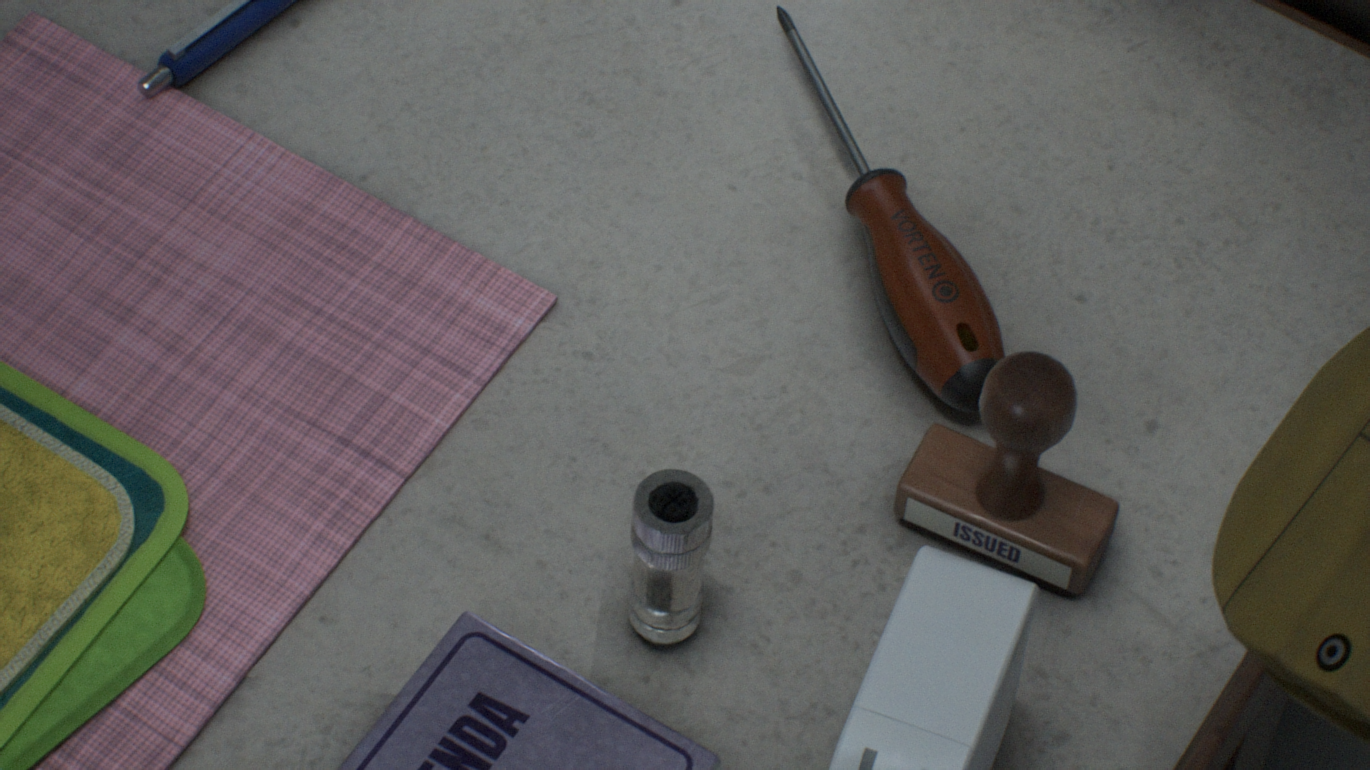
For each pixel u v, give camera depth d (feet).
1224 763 2.976
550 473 3.012
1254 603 2.394
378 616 2.919
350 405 3.033
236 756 2.834
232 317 3.083
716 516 2.993
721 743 2.863
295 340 3.072
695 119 3.252
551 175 3.205
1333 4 3.360
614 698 2.830
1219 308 3.150
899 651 2.642
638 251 3.158
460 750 2.794
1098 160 3.246
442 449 3.021
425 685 2.828
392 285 3.112
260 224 3.146
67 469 2.949
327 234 3.142
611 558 2.964
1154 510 3.017
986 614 2.663
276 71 3.264
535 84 3.269
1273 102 3.299
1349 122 3.289
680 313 3.119
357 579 2.940
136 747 2.825
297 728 2.852
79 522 2.919
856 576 2.964
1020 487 2.913
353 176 3.194
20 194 3.154
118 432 2.985
